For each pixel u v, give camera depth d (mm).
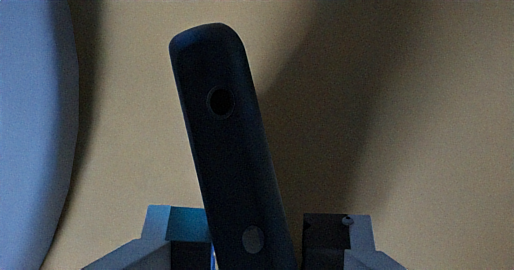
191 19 363
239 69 227
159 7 364
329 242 231
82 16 364
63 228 353
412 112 356
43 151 335
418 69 358
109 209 354
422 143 355
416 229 351
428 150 354
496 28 360
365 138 355
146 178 355
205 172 222
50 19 343
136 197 354
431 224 351
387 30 361
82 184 355
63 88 342
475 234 350
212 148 223
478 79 357
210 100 225
